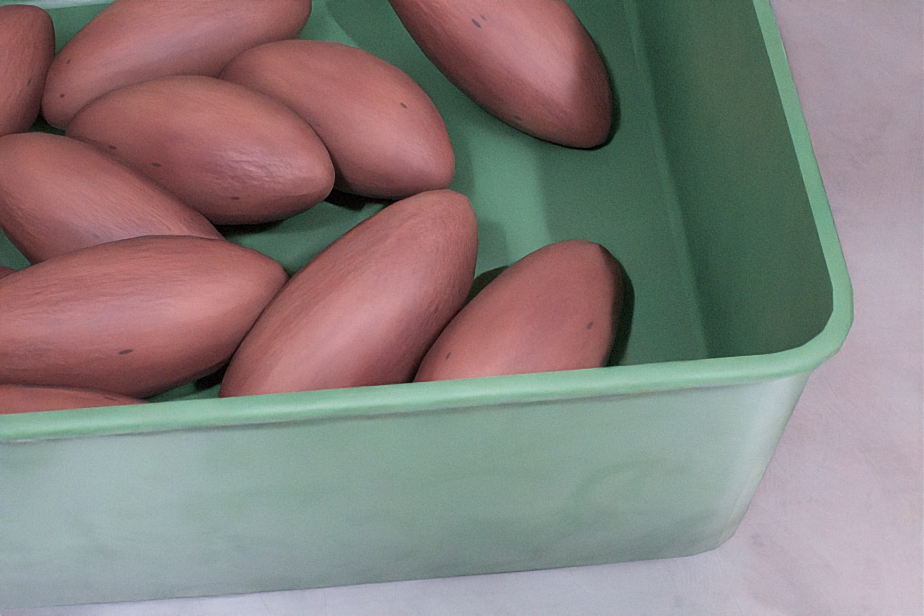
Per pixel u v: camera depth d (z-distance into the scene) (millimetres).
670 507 476
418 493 454
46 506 443
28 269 517
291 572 491
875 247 582
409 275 512
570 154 607
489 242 583
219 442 421
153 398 546
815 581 504
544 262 528
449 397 404
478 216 590
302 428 418
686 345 555
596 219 588
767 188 476
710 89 538
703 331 555
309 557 484
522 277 521
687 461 452
